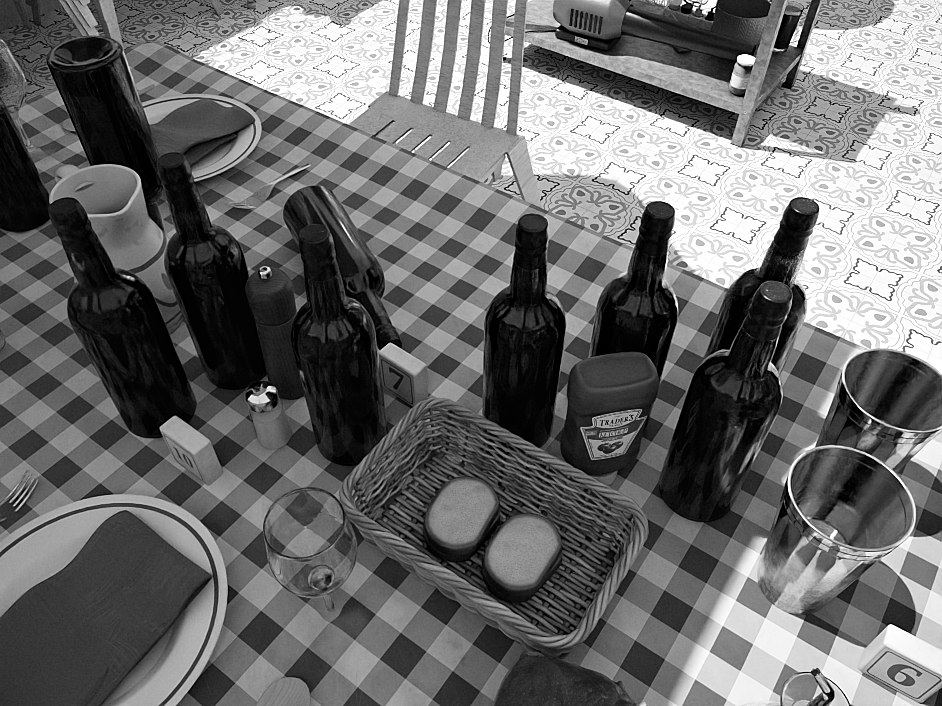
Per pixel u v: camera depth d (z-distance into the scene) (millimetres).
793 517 640
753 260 2212
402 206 1142
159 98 1298
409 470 827
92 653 685
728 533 792
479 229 1104
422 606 737
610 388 705
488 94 1831
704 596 747
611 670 699
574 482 756
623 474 838
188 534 764
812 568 657
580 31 2718
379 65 2935
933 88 2862
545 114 2717
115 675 674
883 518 672
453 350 956
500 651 709
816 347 947
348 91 2807
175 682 668
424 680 692
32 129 1263
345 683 689
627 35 2817
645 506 812
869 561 628
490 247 1082
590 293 1022
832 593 688
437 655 706
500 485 823
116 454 849
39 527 767
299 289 1026
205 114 1267
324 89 2815
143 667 691
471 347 960
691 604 741
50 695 664
